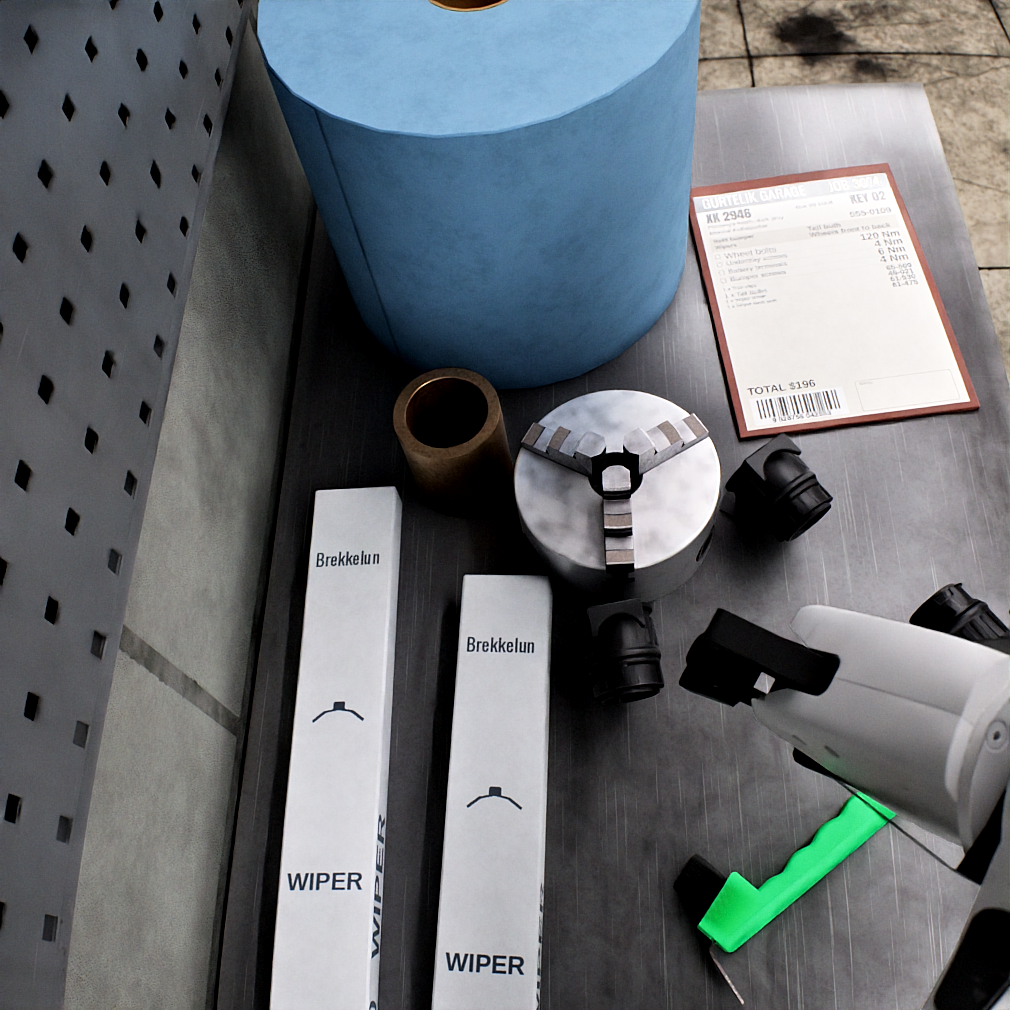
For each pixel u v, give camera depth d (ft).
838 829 1.785
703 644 1.384
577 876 1.855
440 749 1.992
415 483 2.273
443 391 2.117
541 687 1.940
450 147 1.716
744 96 2.696
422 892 1.874
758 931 1.775
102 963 1.448
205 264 1.958
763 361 2.293
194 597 1.851
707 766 1.916
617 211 1.950
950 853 1.791
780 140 2.609
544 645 1.978
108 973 1.462
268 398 2.294
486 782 1.872
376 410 2.376
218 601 1.962
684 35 1.759
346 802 1.885
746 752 1.920
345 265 2.264
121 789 1.549
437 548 2.193
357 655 2.015
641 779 1.920
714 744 1.933
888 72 6.737
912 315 2.302
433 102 1.734
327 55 1.825
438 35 1.813
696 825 1.870
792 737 1.122
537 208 1.856
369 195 1.896
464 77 1.753
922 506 2.103
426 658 2.081
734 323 2.350
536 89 1.718
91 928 1.426
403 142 1.728
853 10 7.068
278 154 2.428
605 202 1.910
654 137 1.868
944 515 2.088
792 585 2.059
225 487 2.018
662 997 1.745
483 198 1.820
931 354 2.250
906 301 2.321
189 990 1.743
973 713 0.918
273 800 1.985
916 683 0.971
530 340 2.190
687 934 1.788
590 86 1.707
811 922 1.770
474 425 2.226
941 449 2.157
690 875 1.788
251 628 2.134
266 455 2.266
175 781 1.742
